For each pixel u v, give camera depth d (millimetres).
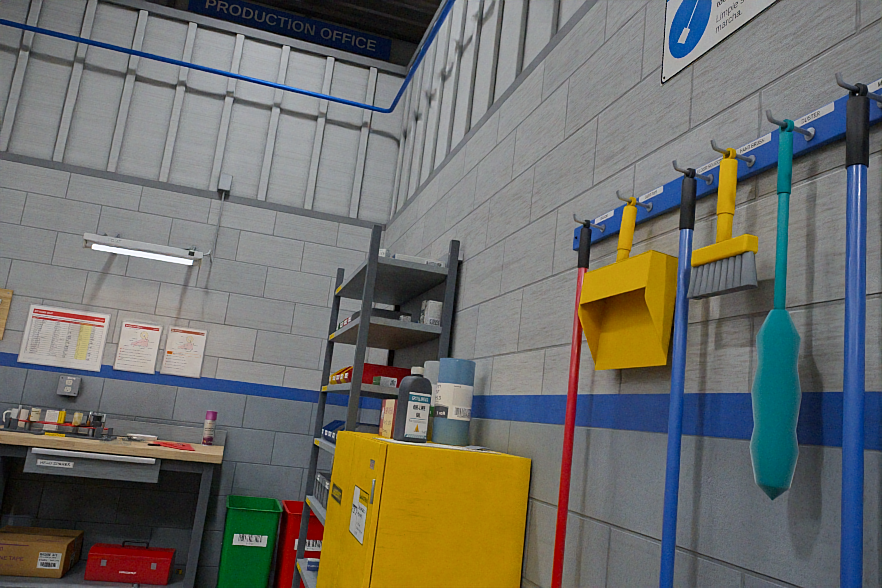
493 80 2912
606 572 1472
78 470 3398
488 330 2418
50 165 4189
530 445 1937
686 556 1236
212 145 4505
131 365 4159
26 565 3459
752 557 1086
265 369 4378
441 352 2769
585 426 1658
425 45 3835
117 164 4326
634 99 1683
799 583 993
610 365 1504
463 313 2727
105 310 4164
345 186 4718
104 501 4024
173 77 4495
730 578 1124
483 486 1855
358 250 4652
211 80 4561
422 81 4451
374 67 4869
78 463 3402
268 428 4334
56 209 4165
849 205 924
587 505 1590
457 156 3197
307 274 4534
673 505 1191
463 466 1847
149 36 4488
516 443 2032
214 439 4195
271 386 4373
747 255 1101
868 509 908
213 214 4418
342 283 3434
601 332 1577
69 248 4156
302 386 4427
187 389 4233
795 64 1170
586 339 1572
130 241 3819
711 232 1315
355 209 4689
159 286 4269
